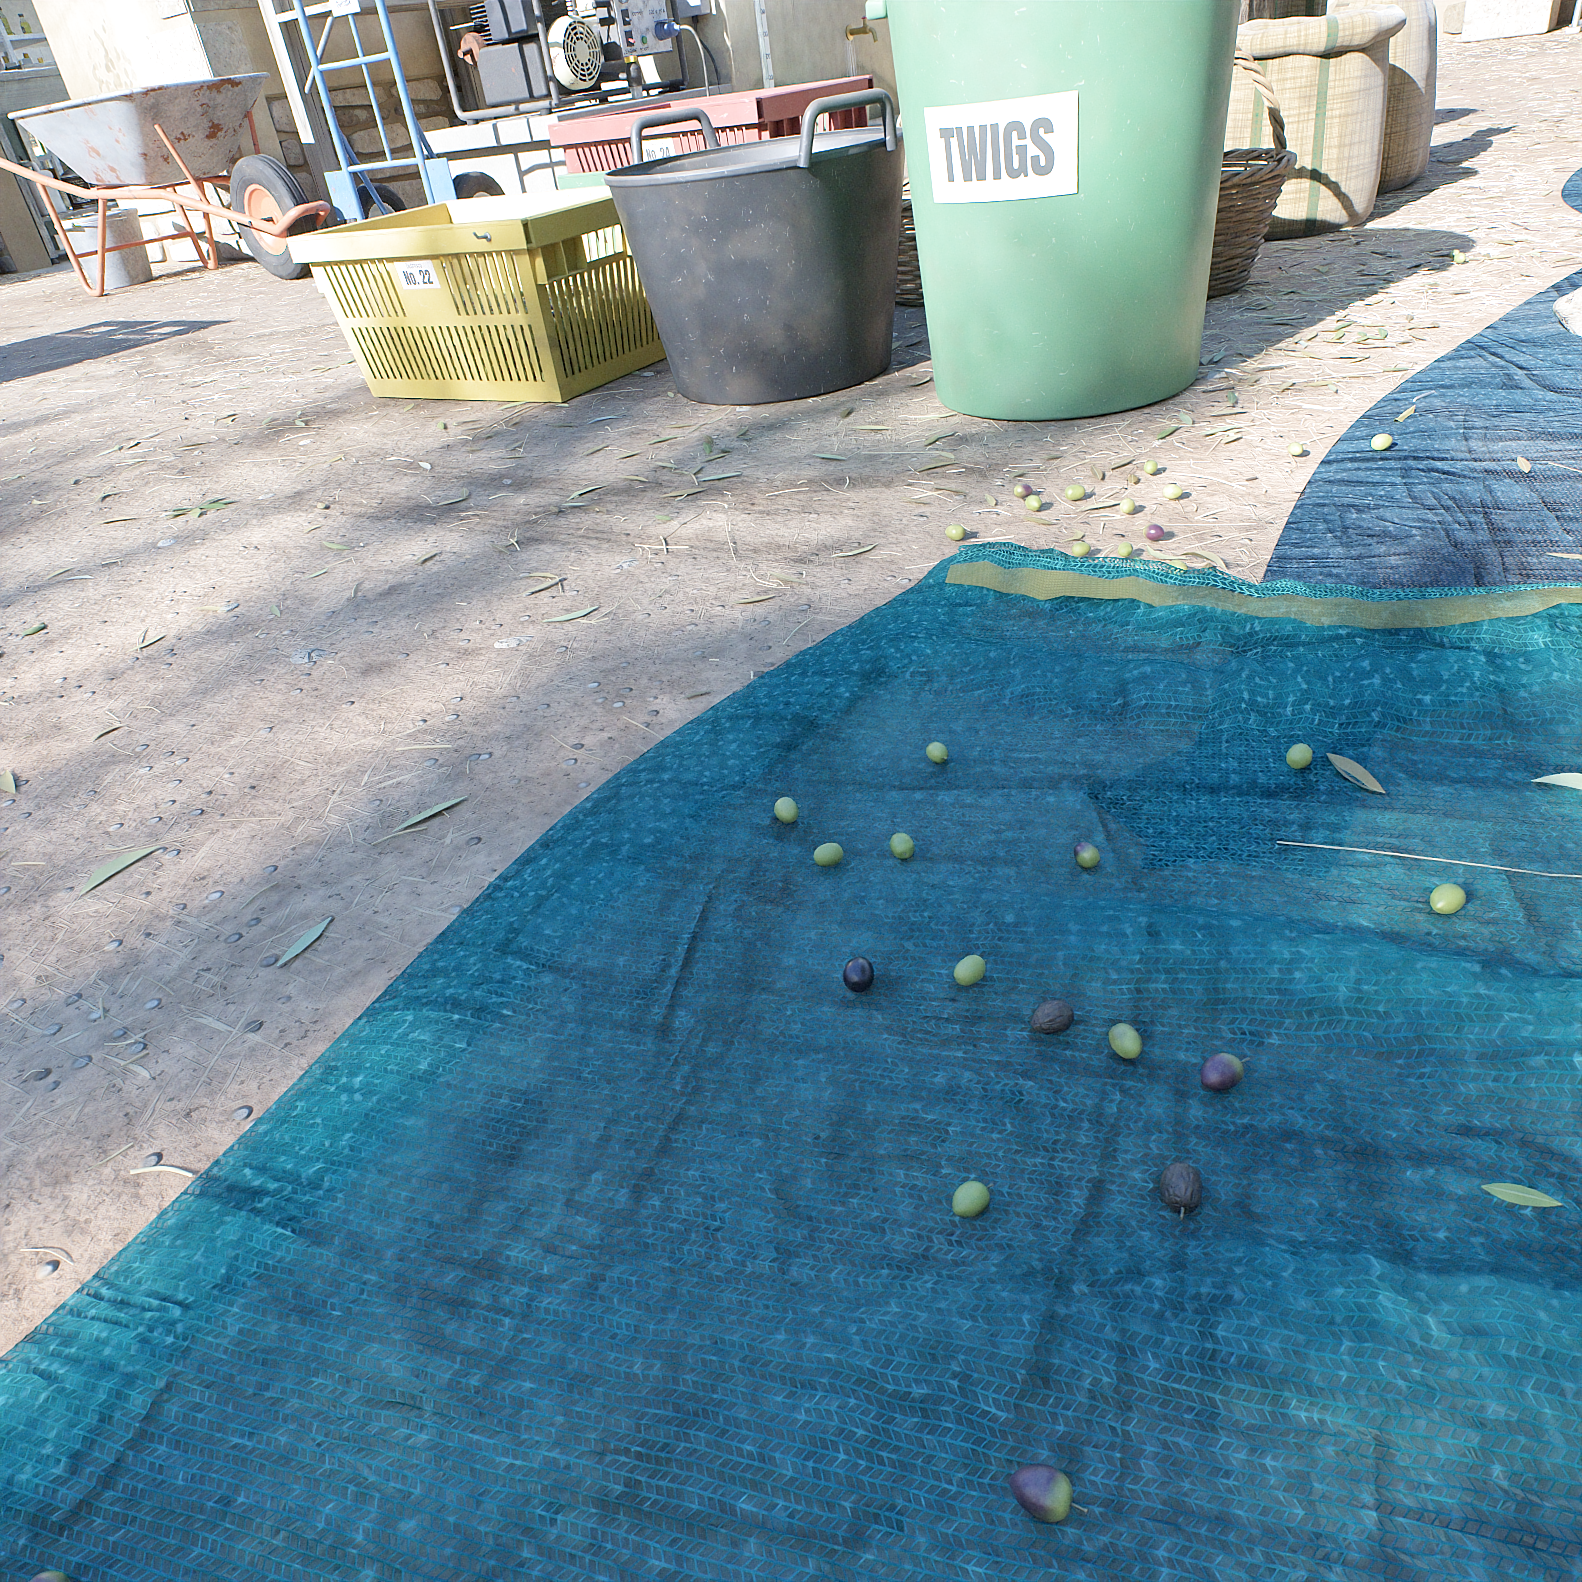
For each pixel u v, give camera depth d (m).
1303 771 0.754
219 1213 0.557
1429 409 1.309
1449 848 0.671
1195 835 0.712
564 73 4.103
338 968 0.724
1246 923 0.605
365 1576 0.420
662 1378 0.468
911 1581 0.395
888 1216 0.512
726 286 1.635
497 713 0.995
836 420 1.622
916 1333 0.453
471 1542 0.419
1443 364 1.456
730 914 0.708
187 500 1.726
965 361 1.503
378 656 1.135
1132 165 1.311
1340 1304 0.434
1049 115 1.282
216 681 1.136
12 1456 0.466
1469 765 0.737
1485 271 1.848
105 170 4.054
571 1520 0.421
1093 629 0.956
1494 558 0.994
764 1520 0.417
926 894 0.683
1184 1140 0.526
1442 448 1.206
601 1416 0.458
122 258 4.560
